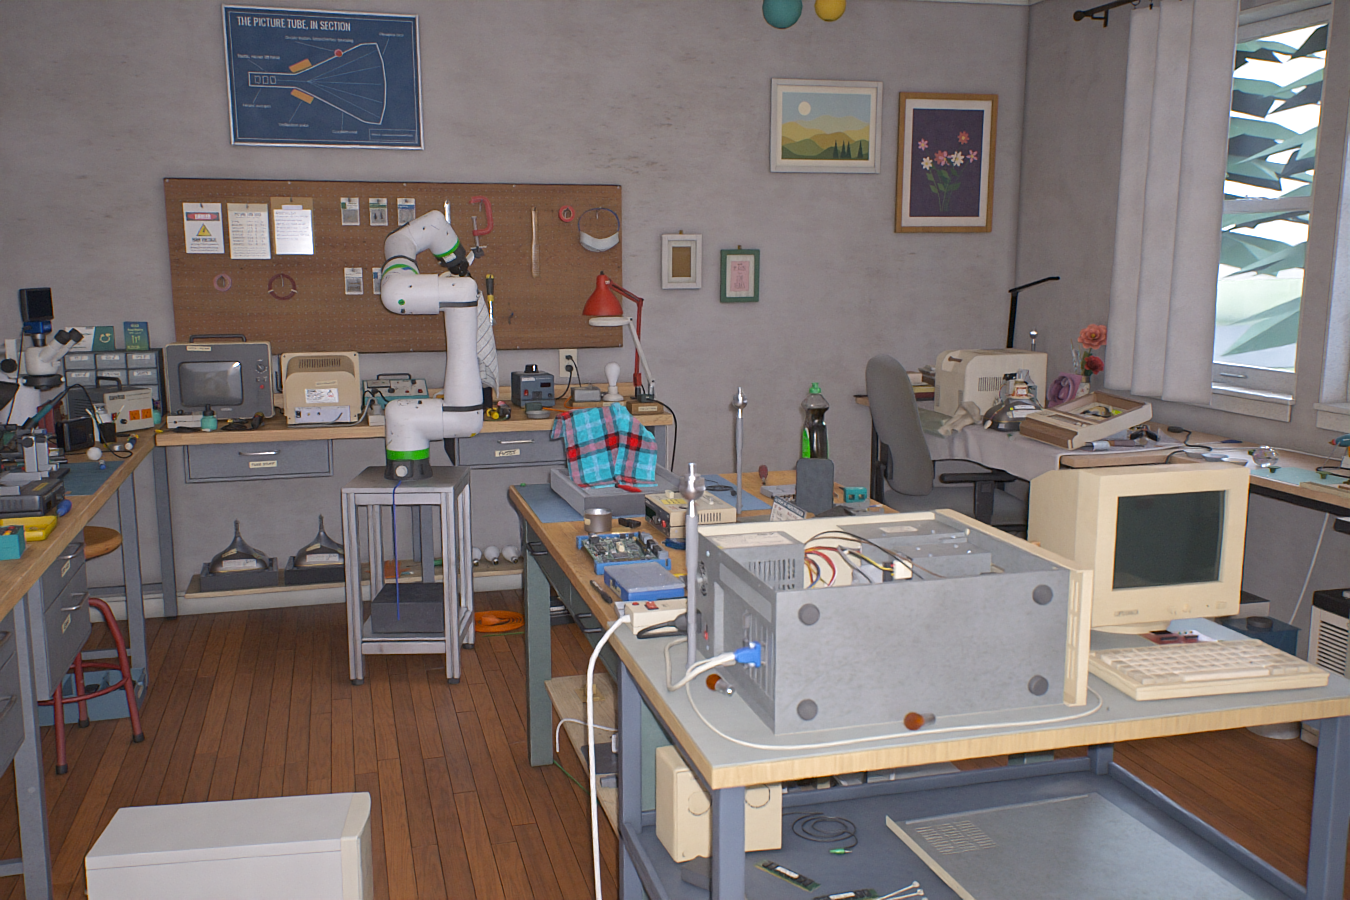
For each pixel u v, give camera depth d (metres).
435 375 4.753
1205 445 3.944
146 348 4.348
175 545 4.604
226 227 4.443
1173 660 1.665
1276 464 3.606
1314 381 3.758
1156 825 1.977
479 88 4.620
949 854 1.875
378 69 4.508
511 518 4.928
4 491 2.716
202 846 2.120
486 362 4.379
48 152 4.280
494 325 4.754
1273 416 3.909
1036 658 1.555
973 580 1.512
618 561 2.373
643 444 3.053
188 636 4.389
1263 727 3.487
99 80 4.285
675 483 3.033
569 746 3.410
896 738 1.466
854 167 5.050
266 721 3.603
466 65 4.594
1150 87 4.344
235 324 4.505
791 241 5.047
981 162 5.204
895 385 4.306
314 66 4.449
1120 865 1.846
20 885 2.705
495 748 3.399
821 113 4.982
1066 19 4.902
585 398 4.589
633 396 4.934
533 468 4.917
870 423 5.279
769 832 1.878
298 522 4.709
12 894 2.669
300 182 4.483
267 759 3.339
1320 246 3.714
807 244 5.068
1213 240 4.079
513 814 3.008
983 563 1.725
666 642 1.819
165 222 4.412
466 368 3.876
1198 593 1.828
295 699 3.775
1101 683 1.651
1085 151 4.814
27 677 2.455
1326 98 3.672
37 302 3.287
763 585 1.489
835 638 1.475
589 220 4.785
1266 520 3.975
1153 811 2.025
